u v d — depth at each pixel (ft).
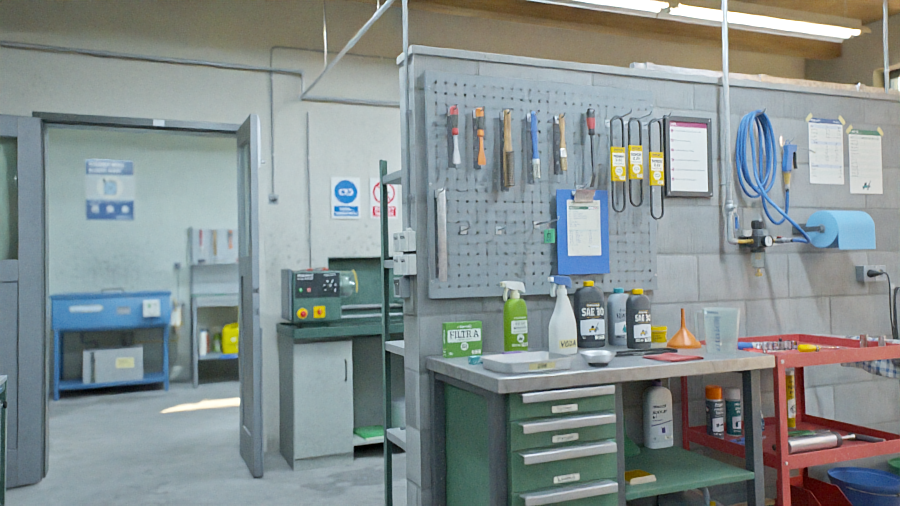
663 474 7.862
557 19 16.904
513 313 8.222
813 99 10.796
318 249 15.728
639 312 8.478
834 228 10.013
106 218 24.197
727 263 10.057
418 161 8.278
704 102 9.981
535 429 6.650
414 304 8.363
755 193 10.305
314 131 15.774
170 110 14.629
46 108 13.775
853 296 11.018
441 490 8.053
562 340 8.032
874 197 11.249
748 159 10.287
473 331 8.128
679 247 9.735
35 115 13.678
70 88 13.943
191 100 14.792
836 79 20.731
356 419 15.582
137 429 17.595
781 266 10.450
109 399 21.746
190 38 14.825
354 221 16.067
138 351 22.847
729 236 9.809
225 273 25.517
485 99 8.562
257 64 15.337
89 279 23.957
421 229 8.271
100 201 24.143
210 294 25.423
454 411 7.863
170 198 25.005
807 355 8.237
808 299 10.645
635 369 7.110
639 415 9.394
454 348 8.020
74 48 13.808
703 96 9.976
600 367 7.093
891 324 10.735
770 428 9.851
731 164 10.140
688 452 8.739
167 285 24.882
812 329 10.652
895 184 11.441
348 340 14.068
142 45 14.466
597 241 9.032
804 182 10.682
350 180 16.015
